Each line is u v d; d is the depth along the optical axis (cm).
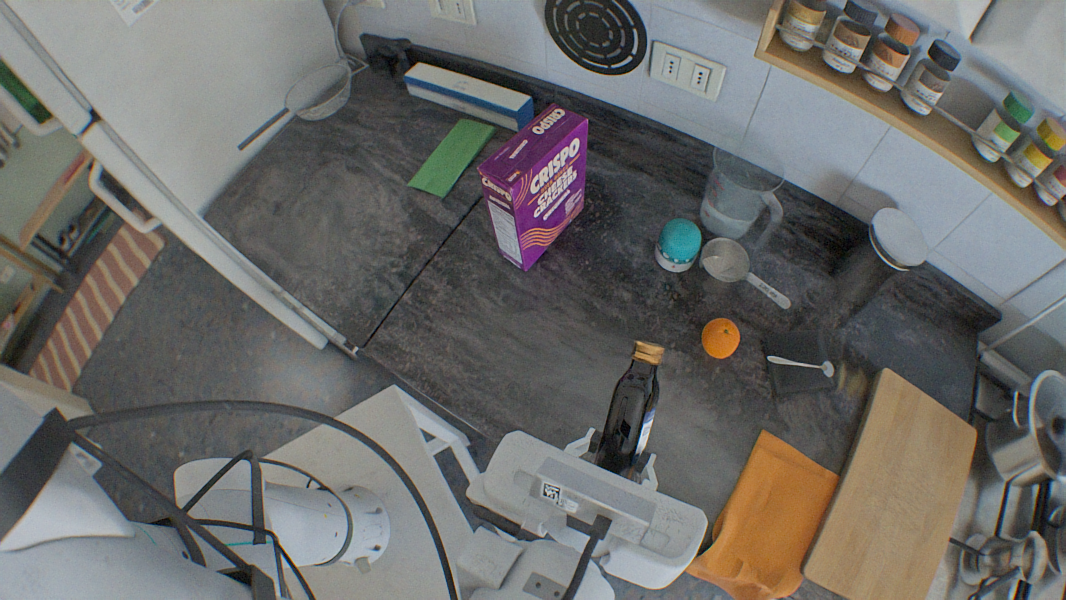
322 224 79.1
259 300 114.1
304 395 156.0
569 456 39.6
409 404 89.3
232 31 68.6
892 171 57.8
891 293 70.4
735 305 70.1
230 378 158.8
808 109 59.2
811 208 72.3
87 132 50.3
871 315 68.6
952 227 57.1
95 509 12.0
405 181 82.7
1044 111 33.3
